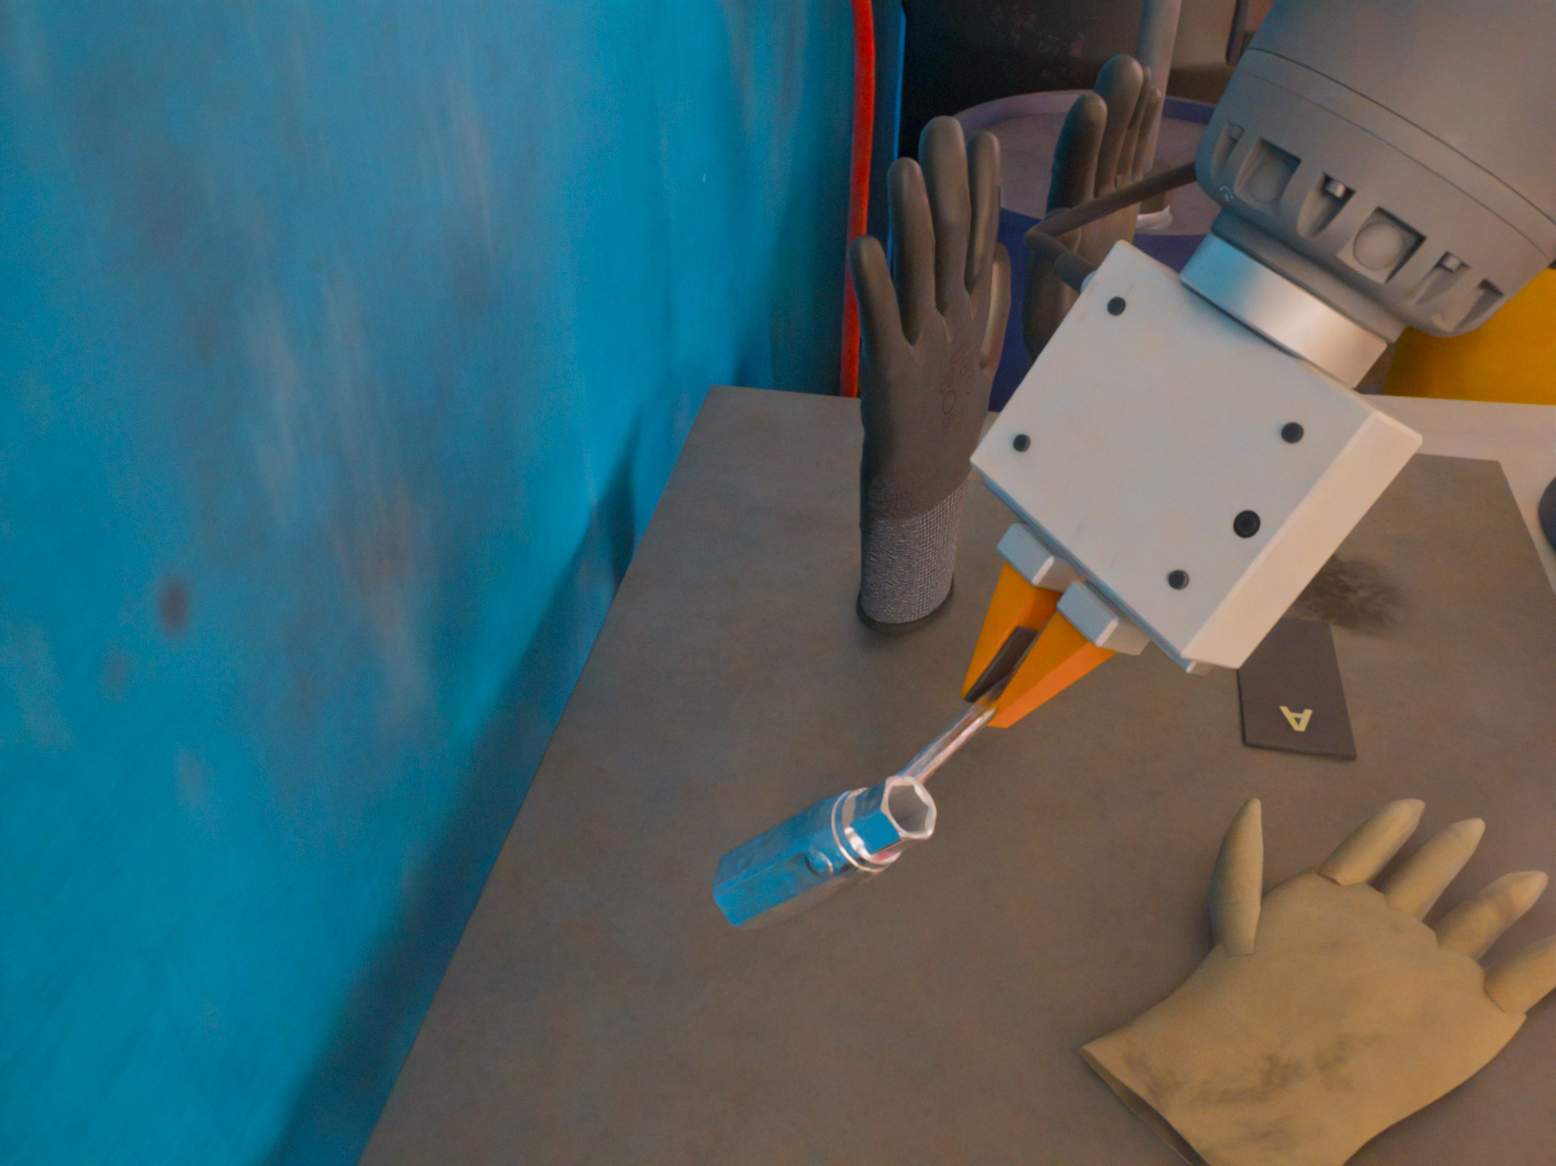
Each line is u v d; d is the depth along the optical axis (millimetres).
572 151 710
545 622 758
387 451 534
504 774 719
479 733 674
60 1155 382
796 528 791
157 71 368
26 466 336
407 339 540
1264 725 658
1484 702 676
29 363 332
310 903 515
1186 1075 497
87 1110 392
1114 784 631
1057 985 544
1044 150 1451
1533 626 723
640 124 828
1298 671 689
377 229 504
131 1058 410
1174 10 1183
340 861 536
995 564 764
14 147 319
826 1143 491
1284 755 647
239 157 410
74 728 365
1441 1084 493
